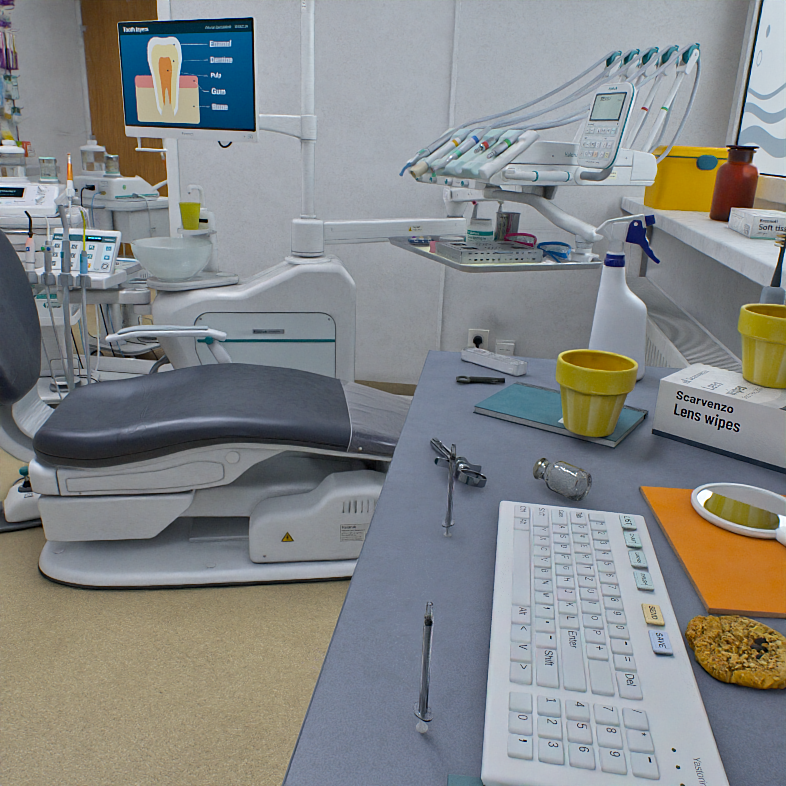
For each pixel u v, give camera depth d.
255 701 1.552
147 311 2.383
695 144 2.781
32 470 1.825
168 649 1.695
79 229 2.332
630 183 1.873
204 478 1.884
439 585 0.660
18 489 2.190
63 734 1.448
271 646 1.719
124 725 1.476
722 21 2.644
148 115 2.200
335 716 0.507
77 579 1.899
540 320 3.066
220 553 2.013
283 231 3.088
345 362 2.440
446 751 0.482
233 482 2.053
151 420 1.840
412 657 0.567
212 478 1.888
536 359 1.359
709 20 2.648
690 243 1.831
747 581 0.675
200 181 3.067
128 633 1.743
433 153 1.890
